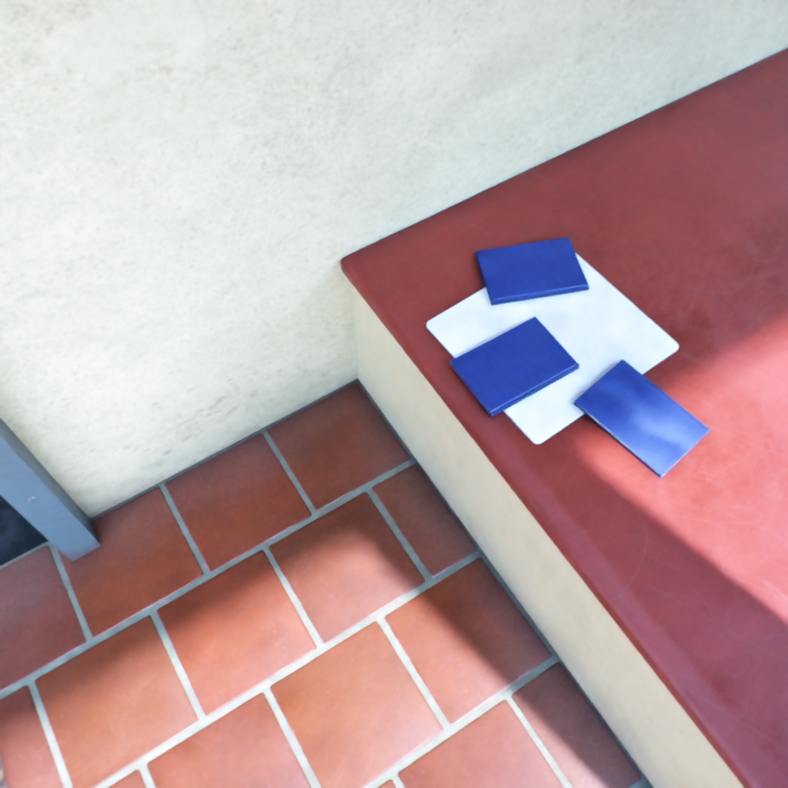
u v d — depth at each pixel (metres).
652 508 1.238
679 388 1.356
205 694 1.536
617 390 1.338
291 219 1.379
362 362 1.813
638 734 1.370
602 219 1.573
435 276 1.500
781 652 1.117
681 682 1.097
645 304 1.456
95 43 0.959
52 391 1.372
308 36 1.118
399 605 1.627
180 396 1.587
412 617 1.611
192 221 1.257
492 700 1.524
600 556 1.197
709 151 1.674
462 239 1.550
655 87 1.693
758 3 1.670
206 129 1.141
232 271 1.396
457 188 1.576
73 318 1.273
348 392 1.906
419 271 1.507
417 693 1.531
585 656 1.421
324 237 1.464
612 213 1.581
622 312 1.442
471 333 1.421
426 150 1.439
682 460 1.282
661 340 1.406
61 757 1.481
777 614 1.146
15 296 1.176
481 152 1.532
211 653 1.578
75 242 1.163
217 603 1.633
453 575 1.657
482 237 1.552
